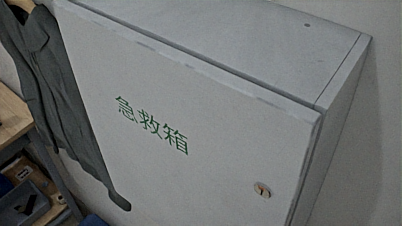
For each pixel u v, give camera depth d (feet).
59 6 1.486
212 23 1.302
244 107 1.062
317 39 1.198
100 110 1.791
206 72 1.101
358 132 1.471
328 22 1.276
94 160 3.435
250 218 1.412
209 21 1.313
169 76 1.227
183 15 1.354
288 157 1.054
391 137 1.369
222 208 1.520
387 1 1.108
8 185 5.882
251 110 1.049
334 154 1.631
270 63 1.112
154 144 1.596
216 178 1.405
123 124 1.698
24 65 3.294
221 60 1.136
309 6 1.317
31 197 5.856
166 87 1.276
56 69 2.748
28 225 5.407
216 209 1.564
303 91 1.009
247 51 1.165
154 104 1.398
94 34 1.410
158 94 1.337
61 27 1.576
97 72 1.576
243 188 1.316
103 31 1.352
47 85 3.129
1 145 4.062
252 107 1.039
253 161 1.180
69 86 2.685
